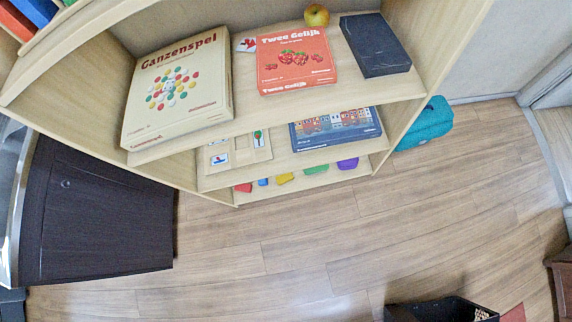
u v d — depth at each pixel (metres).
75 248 0.444
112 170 0.669
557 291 0.865
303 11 0.528
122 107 0.416
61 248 0.391
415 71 0.490
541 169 1.239
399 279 1.051
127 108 0.401
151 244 0.845
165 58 0.444
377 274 1.060
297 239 1.113
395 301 1.015
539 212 1.145
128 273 0.661
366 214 1.155
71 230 0.443
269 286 1.036
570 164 1.255
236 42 0.520
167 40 0.467
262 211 1.155
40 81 0.186
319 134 0.761
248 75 0.483
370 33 0.471
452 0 0.293
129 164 0.415
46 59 0.125
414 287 1.036
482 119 1.346
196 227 1.118
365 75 0.454
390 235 1.121
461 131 1.312
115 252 0.621
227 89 0.424
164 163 0.577
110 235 0.614
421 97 0.486
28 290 0.837
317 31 0.471
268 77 0.427
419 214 1.154
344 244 1.108
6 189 0.327
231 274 1.048
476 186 1.202
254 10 0.483
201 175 0.769
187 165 0.715
